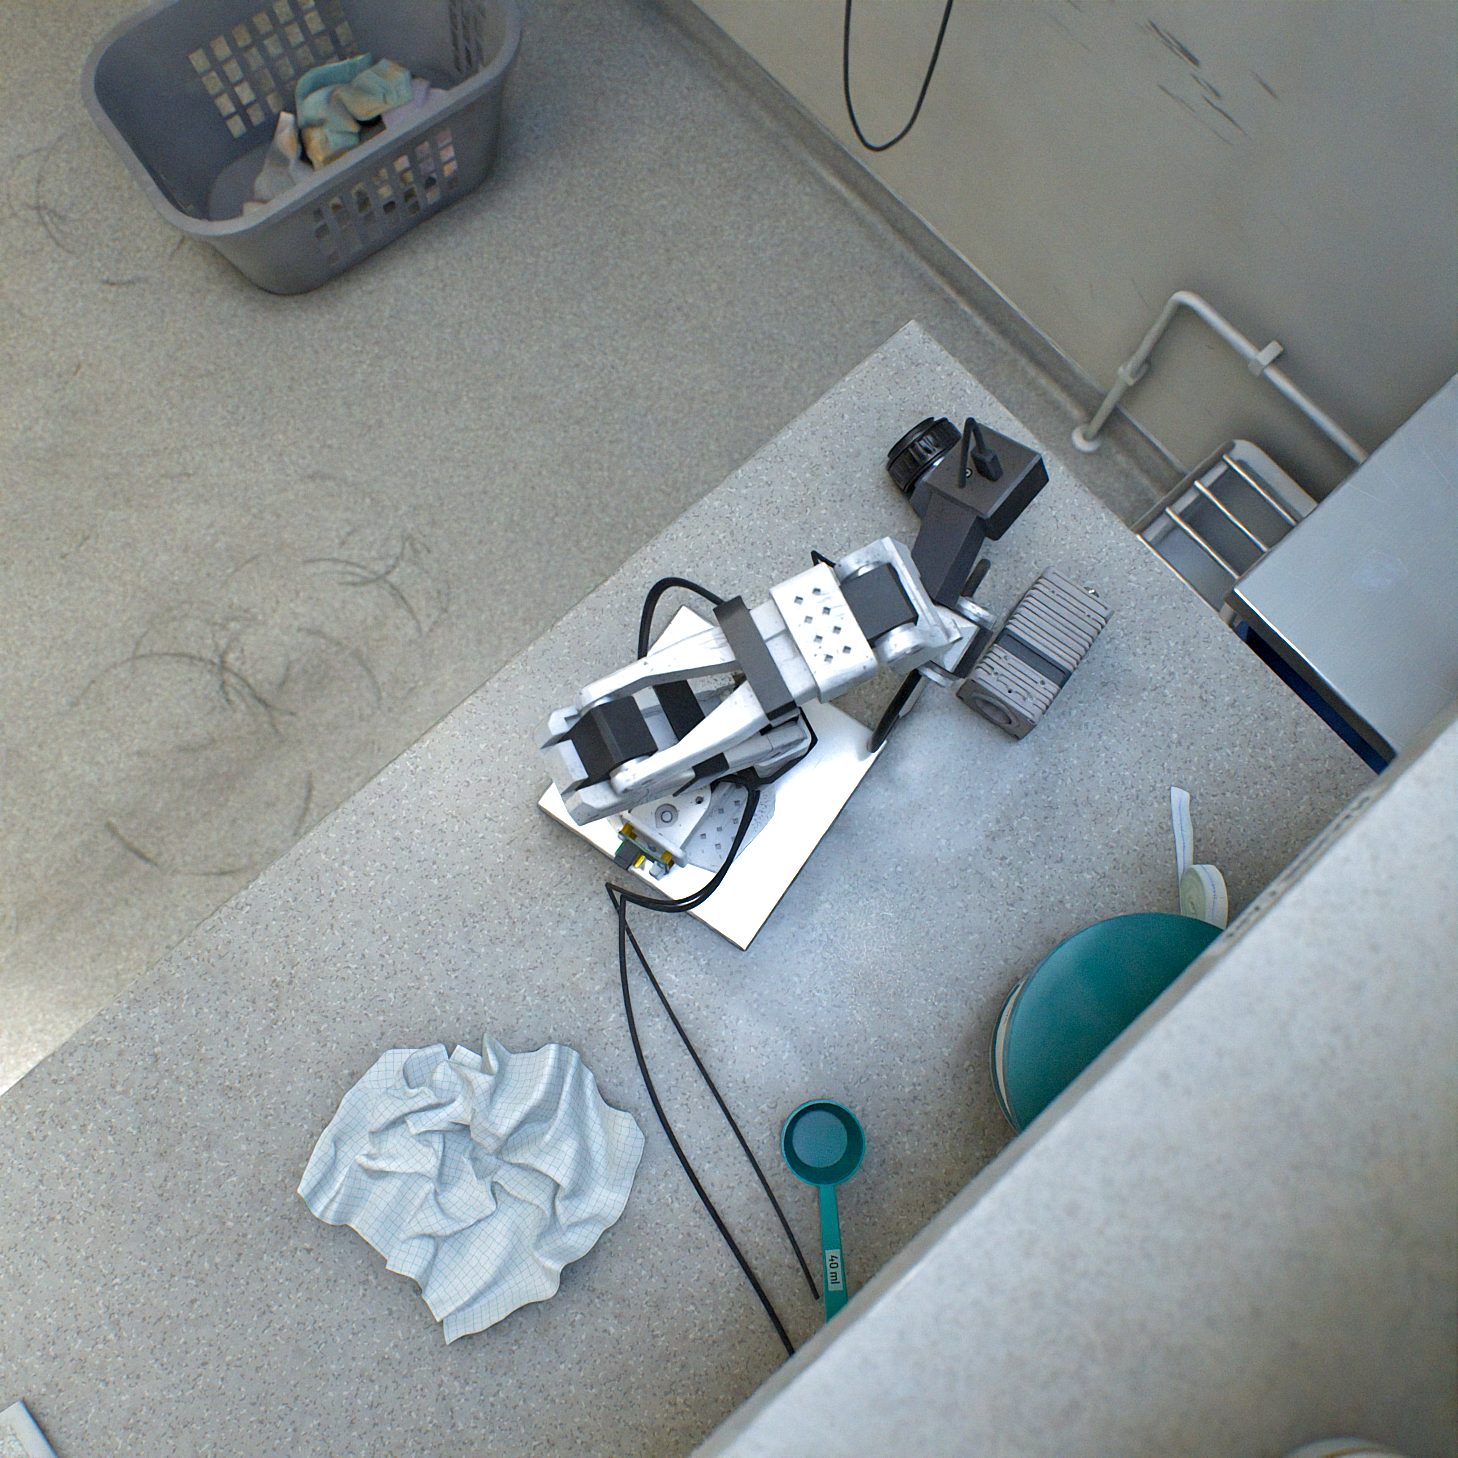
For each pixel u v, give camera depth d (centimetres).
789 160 197.1
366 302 191.8
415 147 175.1
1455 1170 36.6
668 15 200.9
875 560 60.2
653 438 187.4
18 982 170.7
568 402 188.5
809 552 86.8
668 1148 78.7
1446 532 87.3
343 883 82.1
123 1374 75.8
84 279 192.6
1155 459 181.4
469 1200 77.4
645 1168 78.5
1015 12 141.9
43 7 202.9
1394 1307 35.8
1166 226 147.1
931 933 81.5
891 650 59.3
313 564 183.2
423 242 194.0
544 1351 76.3
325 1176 76.9
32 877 173.7
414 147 175.0
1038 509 87.5
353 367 189.6
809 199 195.7
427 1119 76.7
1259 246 137.8
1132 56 133.1
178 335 190.7
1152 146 140.0
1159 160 140.6
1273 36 117.7
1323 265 132.5
